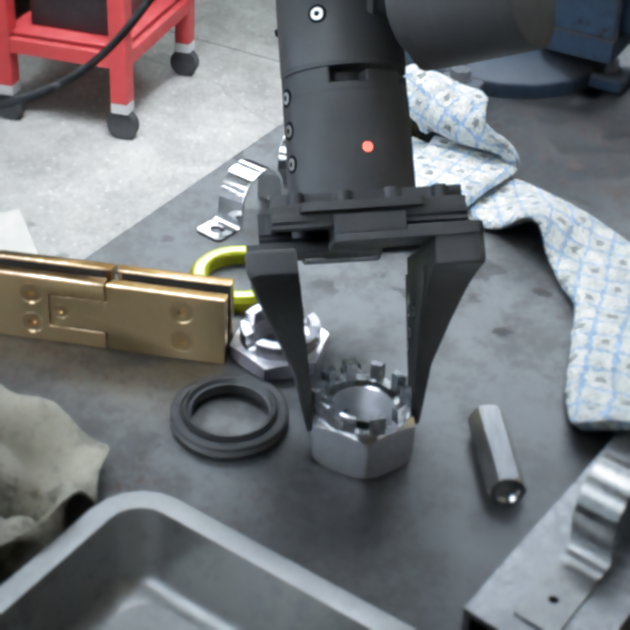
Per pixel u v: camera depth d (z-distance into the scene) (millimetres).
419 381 542
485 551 509
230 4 3476
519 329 653
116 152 2633
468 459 559
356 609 435
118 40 624
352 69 529
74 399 587
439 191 495
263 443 555
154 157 2619
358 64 521
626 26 897
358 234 482
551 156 837
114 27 2561
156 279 616
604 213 769
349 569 497
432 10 494
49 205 2419
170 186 2507
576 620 459
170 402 588
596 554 485
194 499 530
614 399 589
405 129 526
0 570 466
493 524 523
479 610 462
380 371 567
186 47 2966
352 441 536
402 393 553
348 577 493
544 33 506
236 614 462
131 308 609
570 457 563
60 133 2705
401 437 544
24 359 614
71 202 2433
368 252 554
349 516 524
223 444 553
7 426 546
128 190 2485
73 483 499
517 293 684
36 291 615
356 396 573
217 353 612
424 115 811
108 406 583
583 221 728
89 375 604
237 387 592
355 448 537
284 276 482
